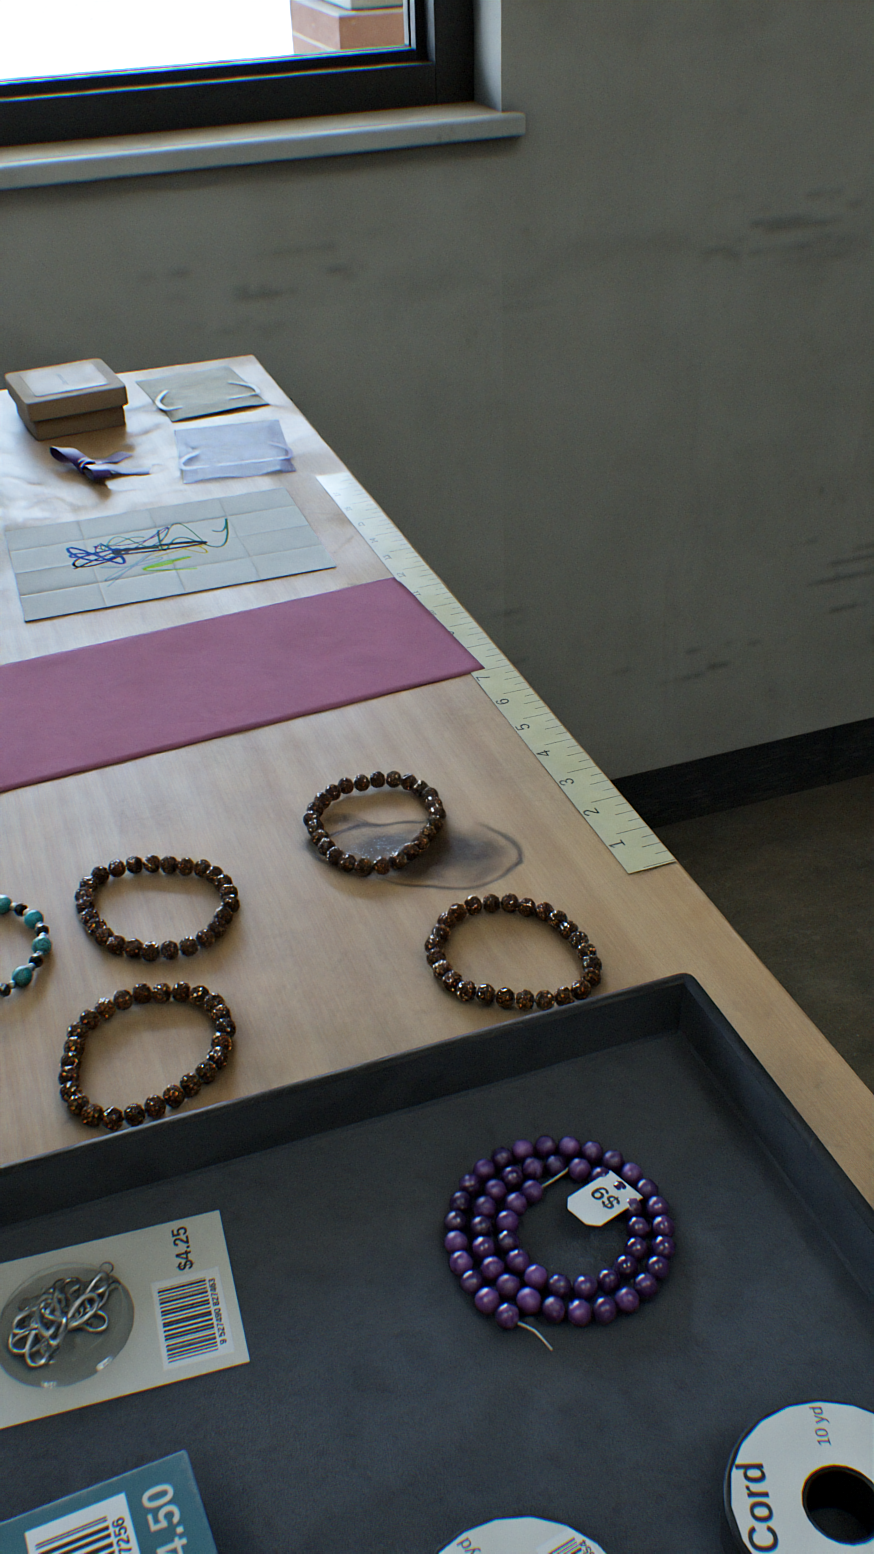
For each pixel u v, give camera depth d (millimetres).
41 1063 523
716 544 1945
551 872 606
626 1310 422
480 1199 453
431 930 578
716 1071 499
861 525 2015
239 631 788
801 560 2010
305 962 564
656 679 2030
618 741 2065
